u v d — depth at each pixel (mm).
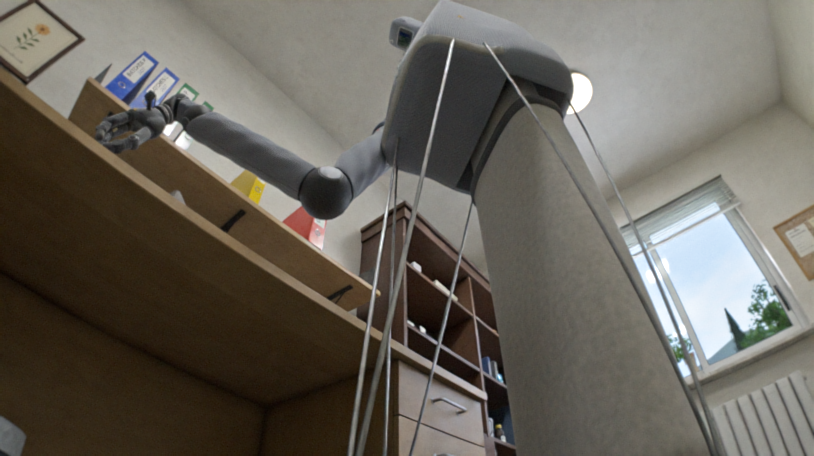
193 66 2000
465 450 1156
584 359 509
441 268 2740
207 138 949
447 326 2658
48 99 1232
